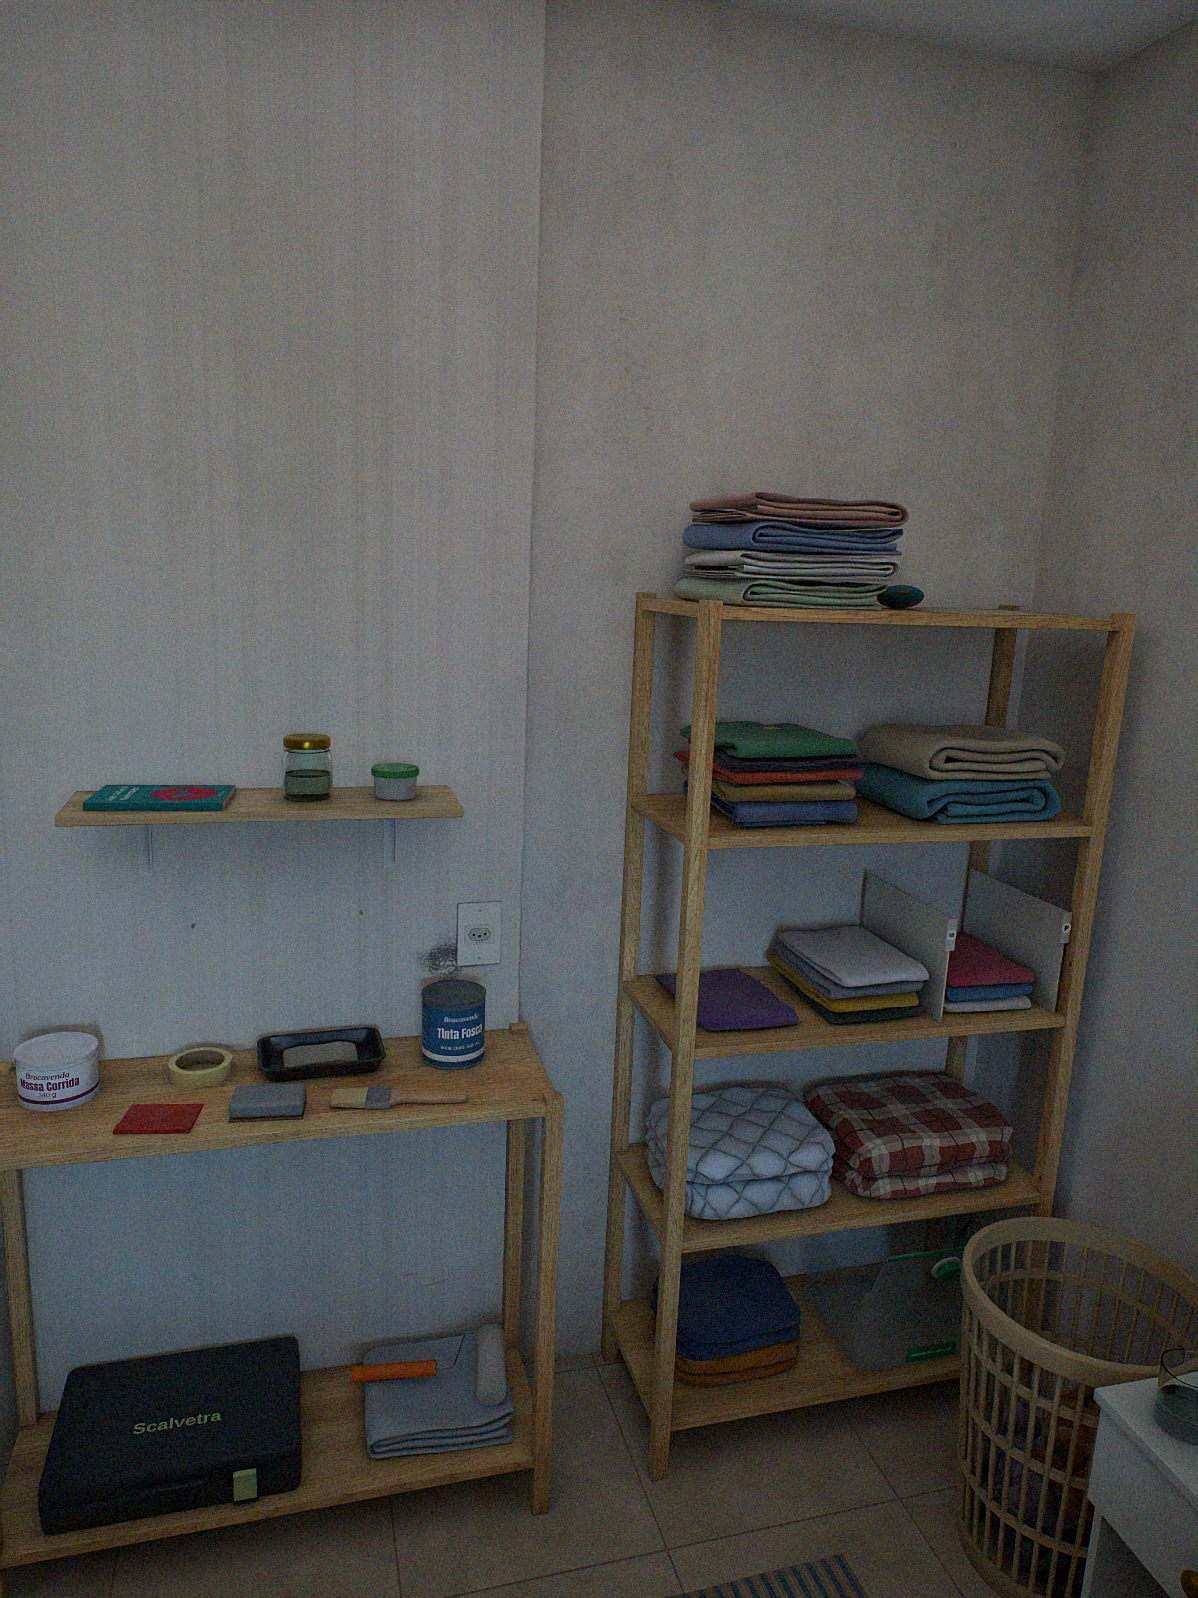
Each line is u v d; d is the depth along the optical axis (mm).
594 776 2063
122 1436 1809
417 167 1705
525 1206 2220
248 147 1637
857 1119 2138
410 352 1760
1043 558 2202
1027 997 2131
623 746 2066
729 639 2077
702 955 2207
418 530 1822
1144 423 1938
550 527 1940
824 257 1969
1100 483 2045
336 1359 2112
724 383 1969
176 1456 1774
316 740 1736
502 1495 1975
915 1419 2193
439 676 1884
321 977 1941
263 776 1840
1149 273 1921
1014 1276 1994
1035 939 2105
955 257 2036
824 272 1975
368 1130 1695
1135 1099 1991
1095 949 2082
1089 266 2062
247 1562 1824
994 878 2228
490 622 1888
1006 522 2183
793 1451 2101
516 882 2002
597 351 1897
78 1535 1726
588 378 1903
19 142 1560
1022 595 2229
